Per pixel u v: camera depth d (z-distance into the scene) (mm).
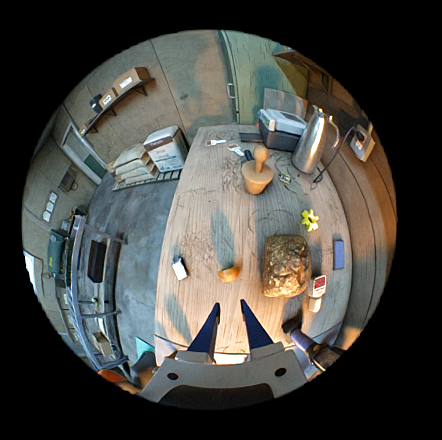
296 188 346
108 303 1033
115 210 1736
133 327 871
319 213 291
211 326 82
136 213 1569
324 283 175
